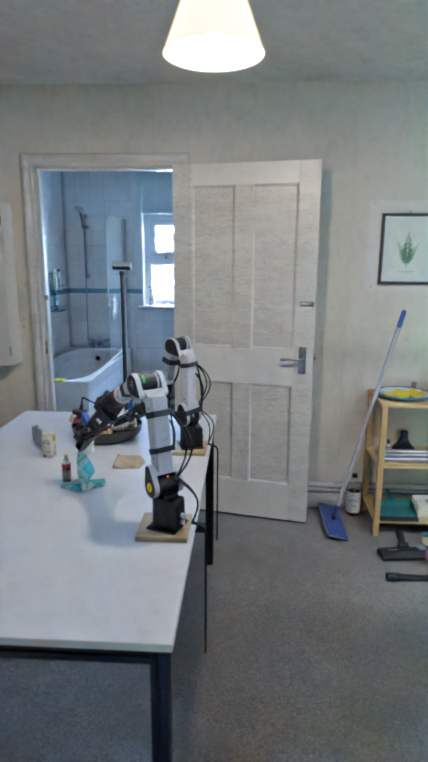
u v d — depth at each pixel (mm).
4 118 3017
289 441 3107
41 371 3319
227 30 1377
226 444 3224
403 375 3219
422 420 3274
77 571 1321
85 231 5718
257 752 1722
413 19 2137
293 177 2795
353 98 2902
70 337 6046
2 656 1114
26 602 1201
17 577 1295
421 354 3186
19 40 2366
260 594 2529
